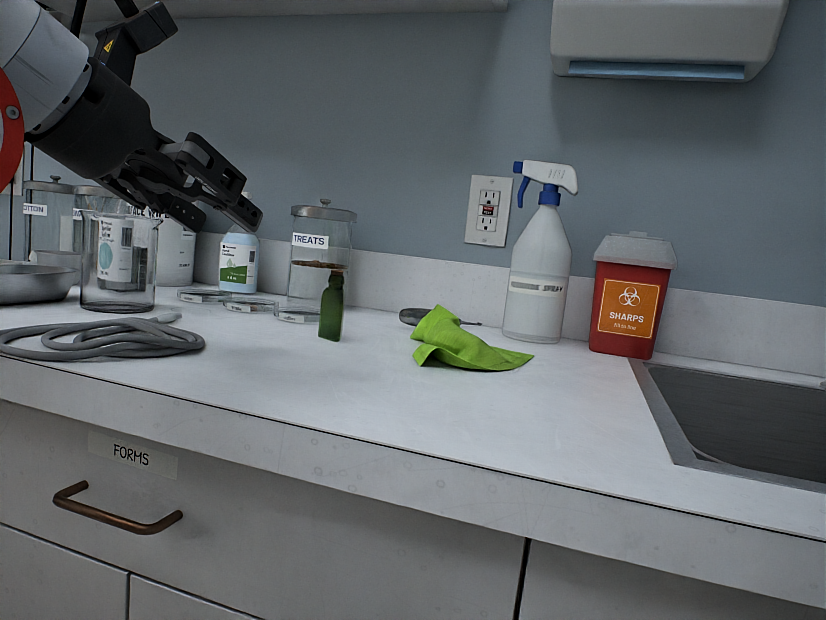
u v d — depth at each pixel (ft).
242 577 1.322
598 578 1.066
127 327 1.837
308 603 1.272
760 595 0.980
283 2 3.025
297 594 1.279
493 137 2.918
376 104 3.095
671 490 1.019
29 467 1.512
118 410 1.308
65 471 1.470
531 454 1.130
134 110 1.240
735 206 2.604
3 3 0.992
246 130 3.357
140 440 1.380
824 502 1.033
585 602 1.078
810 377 2.460
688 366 2.398
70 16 3.571
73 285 2.758
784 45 2.483
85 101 1.145
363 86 3.109
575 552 1.075
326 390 1.425
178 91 3.481
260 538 1.296
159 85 3.521
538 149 2.854
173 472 1.355
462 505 1.068
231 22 3.325
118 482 1.415
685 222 2.676
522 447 1.165
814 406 2.176
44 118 1.107
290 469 1.177
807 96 2.474
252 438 1.200
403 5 2.901
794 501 1.024
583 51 2.459
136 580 1.428
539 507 1.023
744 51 2.262
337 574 1.242
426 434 1.181
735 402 2.261
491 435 1.220
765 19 2.166
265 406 1.244
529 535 1.033
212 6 3.182
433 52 2.973
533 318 2.538
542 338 2.548
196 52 3.417
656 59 2.398
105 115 1.181
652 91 2.669
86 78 1.160
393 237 3.134
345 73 3.134
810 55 2.456
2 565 1.586
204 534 1.345
